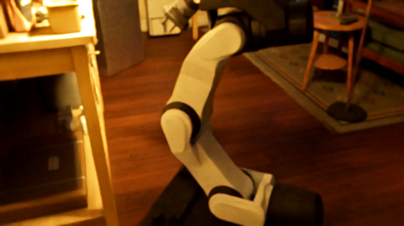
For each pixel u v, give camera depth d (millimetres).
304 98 2613
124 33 3033
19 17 1021
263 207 1229
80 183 1448
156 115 2446
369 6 2060
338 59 2678
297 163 1964
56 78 1987
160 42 3772
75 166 1544
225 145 2124
